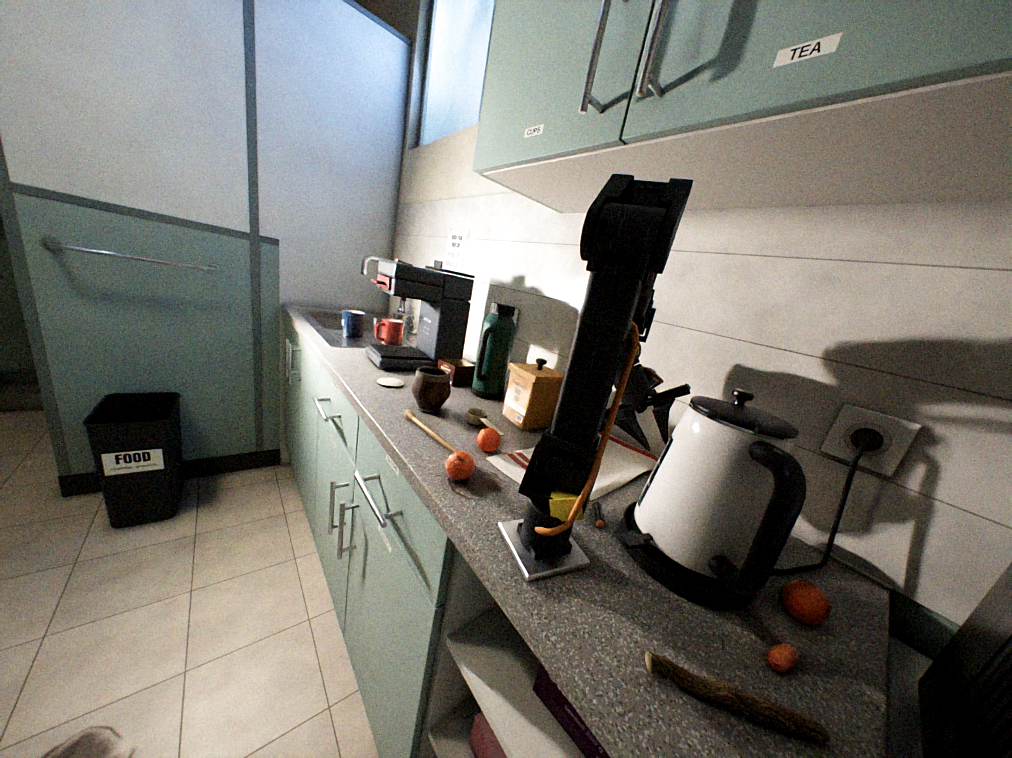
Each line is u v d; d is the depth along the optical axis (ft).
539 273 3.343
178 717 2.802
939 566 1.514
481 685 1.631
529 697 1.625
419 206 5.274
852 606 1.455
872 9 0.944
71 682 2.868
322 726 2.933
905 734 1.180
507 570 1.254
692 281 2.260
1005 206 1.350
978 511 1.429
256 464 5.941
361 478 2.232
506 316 2.892
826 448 1.763
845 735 0.948
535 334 3.421
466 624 1.903
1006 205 1.349
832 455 1.768
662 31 1.383
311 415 4.126
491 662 1.739
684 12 1.316
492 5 4.105
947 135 1.066
